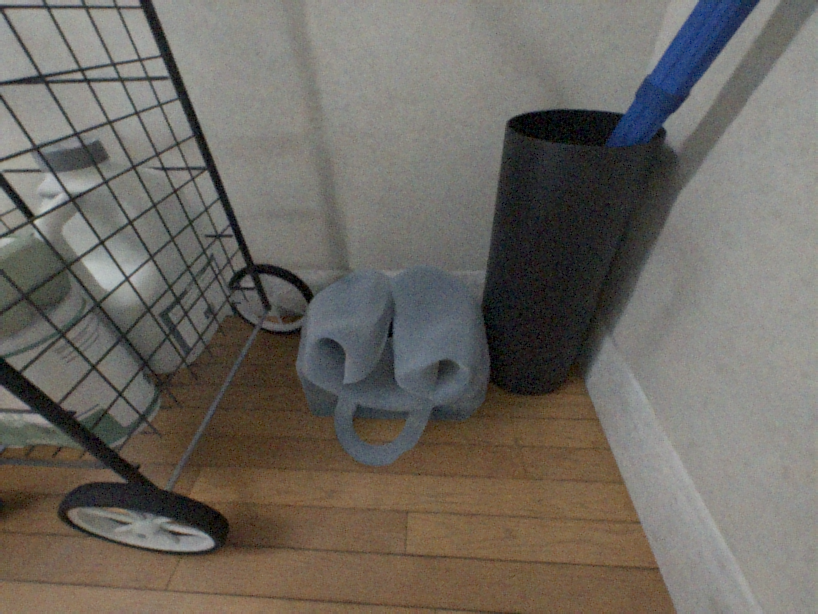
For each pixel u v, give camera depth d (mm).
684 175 454
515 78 554
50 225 401
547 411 675
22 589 488
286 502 564
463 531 525
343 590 476
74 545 527
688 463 442
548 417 665
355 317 607
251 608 464
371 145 632
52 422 337
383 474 593
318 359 559
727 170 388
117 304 464
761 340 346
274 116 610
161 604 471
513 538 516
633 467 546
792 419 315
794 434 314
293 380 752
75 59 357
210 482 592
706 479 413
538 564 491
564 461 600
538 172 438
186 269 518
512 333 613
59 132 648
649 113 377
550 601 460
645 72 540
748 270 361
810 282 302
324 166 662
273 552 512
